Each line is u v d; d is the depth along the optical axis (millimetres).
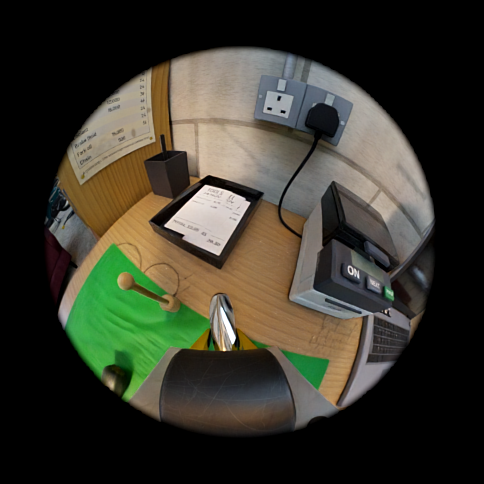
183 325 135
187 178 284
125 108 94
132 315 125
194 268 185
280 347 132
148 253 186
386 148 90
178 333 128
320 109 88
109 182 169
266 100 120
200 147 272
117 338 98
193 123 223
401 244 177
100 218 181
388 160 103
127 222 216
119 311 122
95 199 152
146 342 110
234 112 180
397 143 64
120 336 102
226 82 125
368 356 91
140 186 257
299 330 147
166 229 218
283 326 150
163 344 115
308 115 111
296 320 156
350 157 152
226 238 218
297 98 100
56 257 362
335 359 115
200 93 153
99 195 158
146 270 169
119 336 101
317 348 130
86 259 148
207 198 263
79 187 103
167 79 106
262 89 106
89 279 129
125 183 211
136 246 189
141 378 75
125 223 213
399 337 91
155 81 90
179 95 159
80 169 88
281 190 282
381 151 102
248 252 212
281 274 196
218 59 74
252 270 195
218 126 215
